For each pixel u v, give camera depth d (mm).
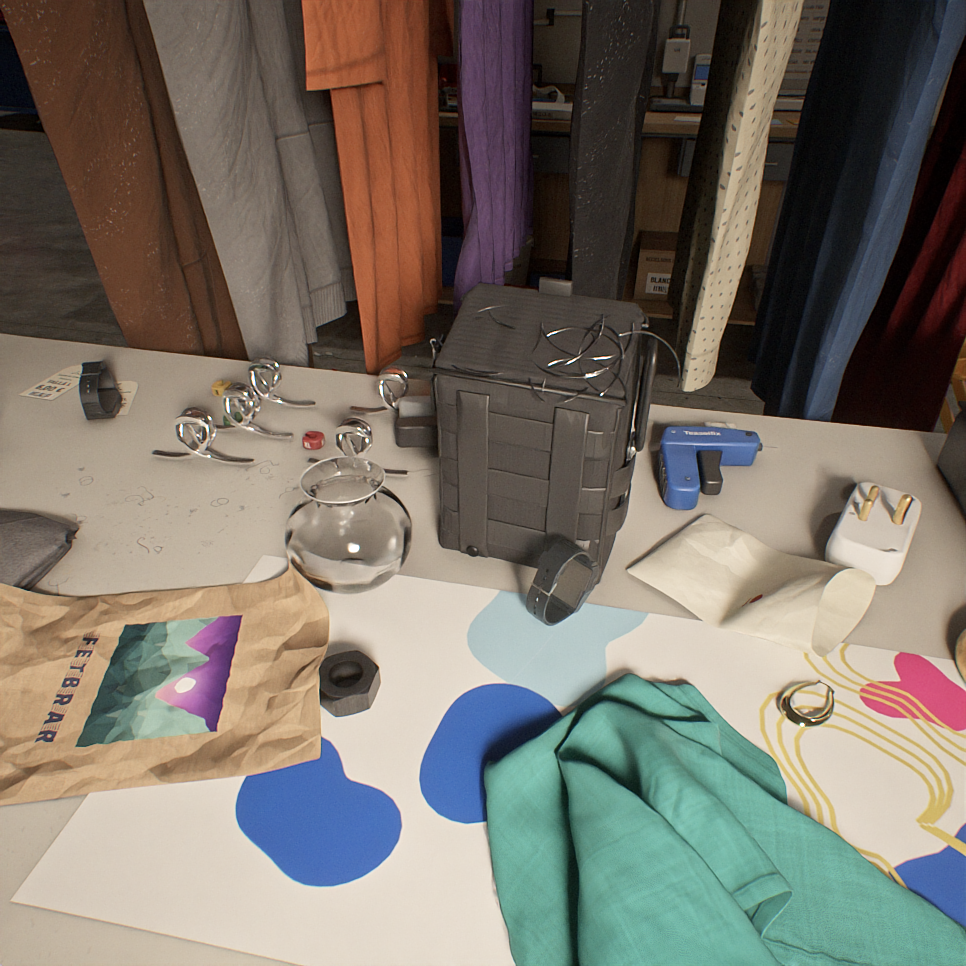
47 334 3235
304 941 392
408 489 736
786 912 404
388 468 767
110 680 532
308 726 487
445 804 455
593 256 847
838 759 486
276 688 520
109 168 899
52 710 511
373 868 423
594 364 529
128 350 995
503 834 428
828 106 974
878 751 492
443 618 586
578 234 821
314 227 1131
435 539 670
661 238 3154
